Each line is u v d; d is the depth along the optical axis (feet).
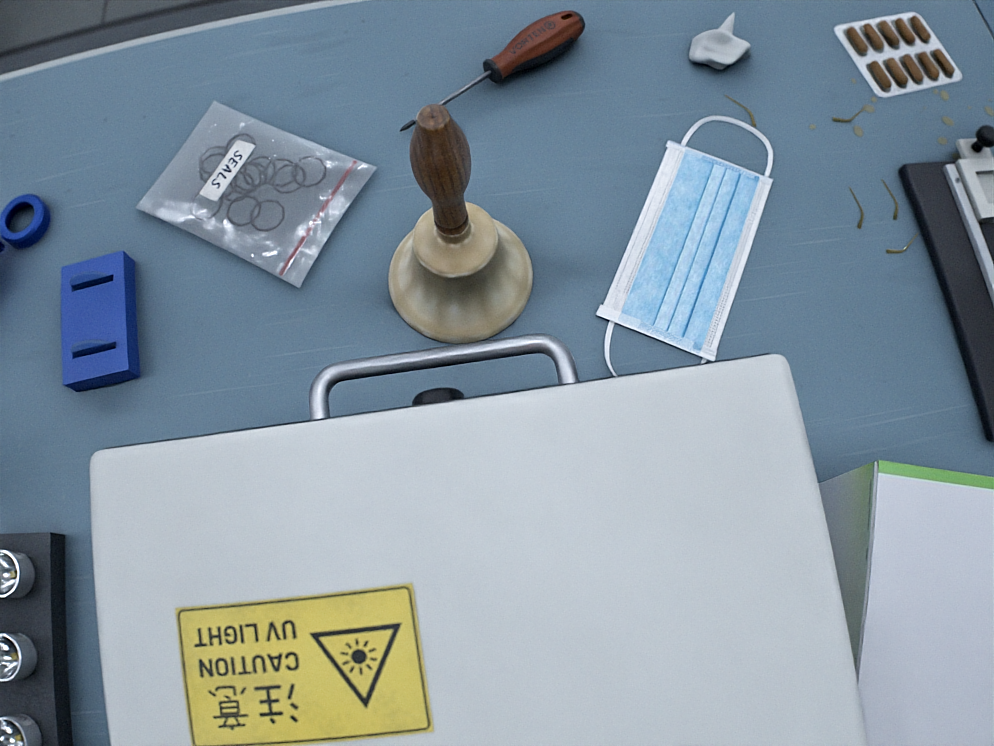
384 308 1.417
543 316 1.414
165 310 1.415
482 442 0.761
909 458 1.334
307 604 0.709
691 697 0.685
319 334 1.401
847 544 0.947
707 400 0.775
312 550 0.726
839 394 1.371
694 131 1.543
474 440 0.761
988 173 1.475
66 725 1.155
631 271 1.440
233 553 0.724
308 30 1.625
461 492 0.746
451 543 0.730
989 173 1.475
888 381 1.379
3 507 1.291
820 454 1.337
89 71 1.602
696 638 0.702
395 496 0.744
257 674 0.687
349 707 0.680
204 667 0.688
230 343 1.395
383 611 0.709
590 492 0.746
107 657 0.688
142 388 1.367
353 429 0.764
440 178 1.011
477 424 0.766
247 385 1.371
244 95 1.570
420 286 1.335
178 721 0.671
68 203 1.491
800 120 1.558
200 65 1.598
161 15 4.837
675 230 1.466
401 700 0.683
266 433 0.763
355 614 0.707
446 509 0.740
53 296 1.425
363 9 1.643
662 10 1.647
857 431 1.350
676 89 1.576
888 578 0.859
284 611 0.707
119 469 0.748
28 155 1.532
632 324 1.403
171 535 0.728
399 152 1.521
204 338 1.398
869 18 1.660
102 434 1.339
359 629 0.703
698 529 0.735
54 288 1.430
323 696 0.682
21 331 1.401
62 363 1.326
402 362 1.090
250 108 1.558
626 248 1.458
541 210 1.481
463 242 1.237
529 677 0.692
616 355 1.392
